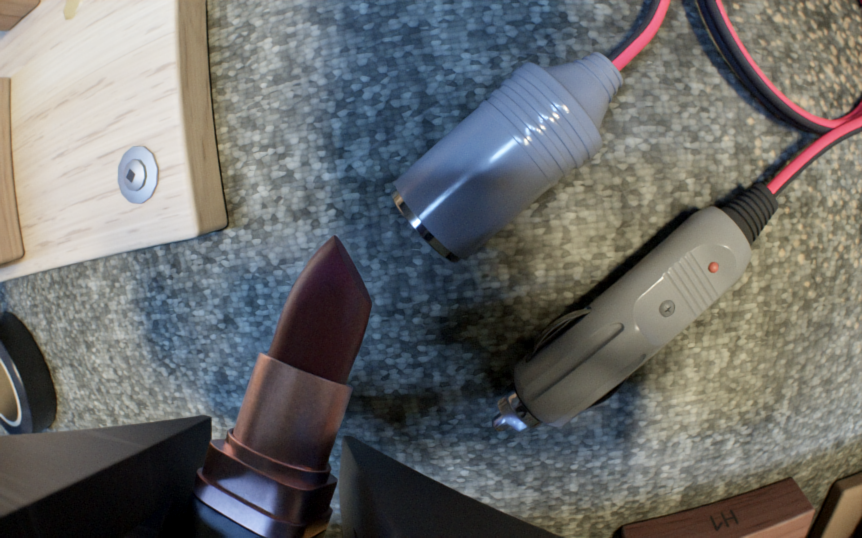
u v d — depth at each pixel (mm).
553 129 89
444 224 96
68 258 117
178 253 132
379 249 125
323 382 61
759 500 126
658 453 132
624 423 130
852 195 104
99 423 157
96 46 99
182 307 136
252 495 54
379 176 120
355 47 112
